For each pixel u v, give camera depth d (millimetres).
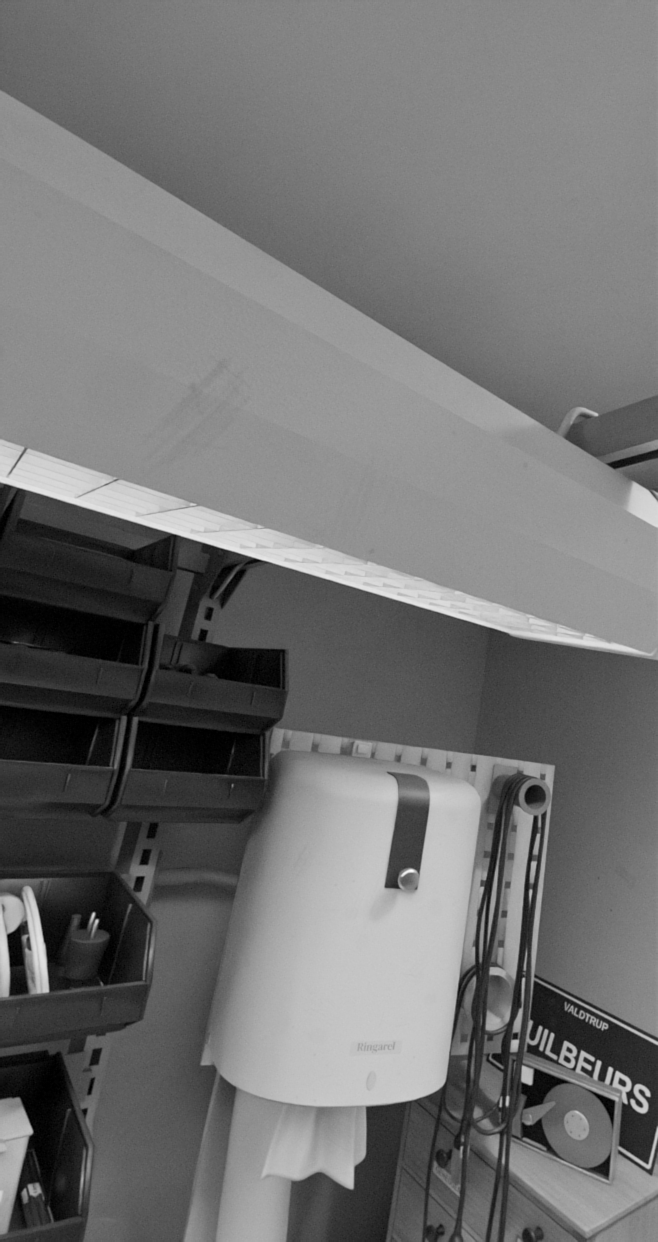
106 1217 786
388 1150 1061
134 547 799
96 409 157
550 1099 797
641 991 896
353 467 195
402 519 214
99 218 148
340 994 561
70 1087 618
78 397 154
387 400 200
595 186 547
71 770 551
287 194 604
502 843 800
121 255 151
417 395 208
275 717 677
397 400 203
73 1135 575
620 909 955
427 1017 588
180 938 888
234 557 790
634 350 761
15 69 514
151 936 592
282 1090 542
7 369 145
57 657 553
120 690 583
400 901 593
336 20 445
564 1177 744
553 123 497
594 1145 760
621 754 1031
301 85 496
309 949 573
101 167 173
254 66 486
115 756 579
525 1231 696
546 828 912
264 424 176
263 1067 555
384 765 734
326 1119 644
